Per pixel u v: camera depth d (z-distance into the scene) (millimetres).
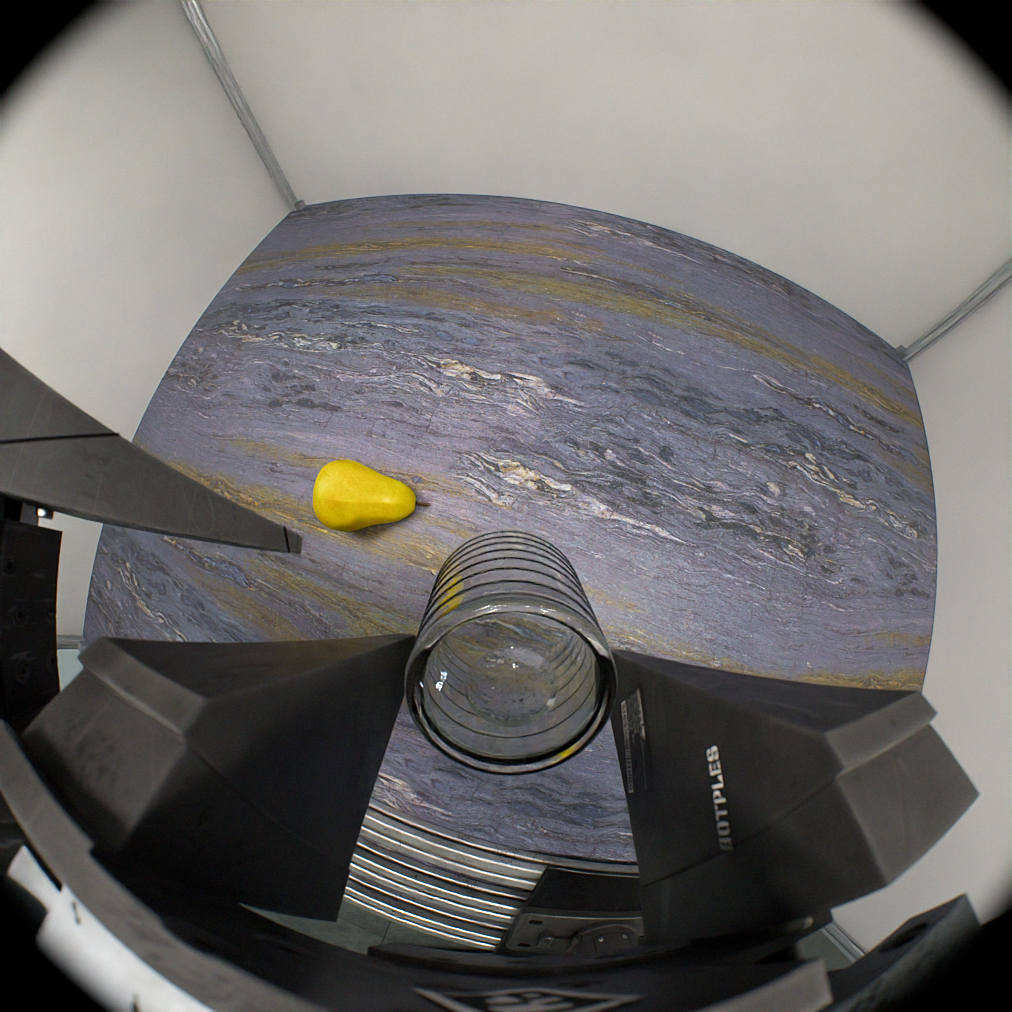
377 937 718
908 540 276
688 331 362
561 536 308
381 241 437
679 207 374
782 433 323
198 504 53
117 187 156
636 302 376
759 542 295
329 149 375
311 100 267
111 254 212
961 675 158
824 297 379
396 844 209
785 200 274
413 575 305
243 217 415
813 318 371
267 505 331
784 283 390
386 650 80
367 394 357
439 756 261
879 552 278
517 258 404
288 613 300
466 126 331
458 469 329
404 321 383
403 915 180
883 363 349
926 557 266
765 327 364
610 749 255
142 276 286
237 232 422
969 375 204
